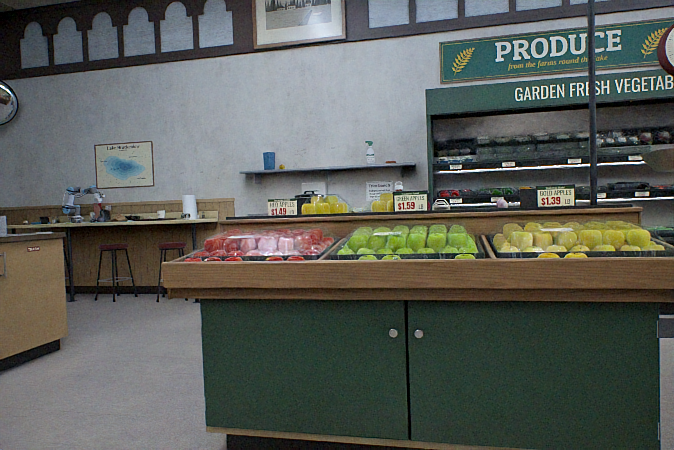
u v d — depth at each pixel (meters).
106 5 5.980
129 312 4.931
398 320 1.740
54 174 6.275
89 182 6.166
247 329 1.869
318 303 1.802
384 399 1.764
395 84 5.274
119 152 6.047
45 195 6.319
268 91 5.593
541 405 1.646
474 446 1.720
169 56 5.825
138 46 5.929
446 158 4.769
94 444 2.093
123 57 5.960
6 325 3.106
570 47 4.867
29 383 2.900
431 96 4.532
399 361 1.746
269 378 1.858
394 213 2.140
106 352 3.506
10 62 6.324
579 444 1.625
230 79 5.688
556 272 1.513
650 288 1.465
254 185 5.680
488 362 1.678
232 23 5.632
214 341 1.902
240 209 5.732
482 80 5.067
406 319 2.334
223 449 2.010
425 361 1.725
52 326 3.467
